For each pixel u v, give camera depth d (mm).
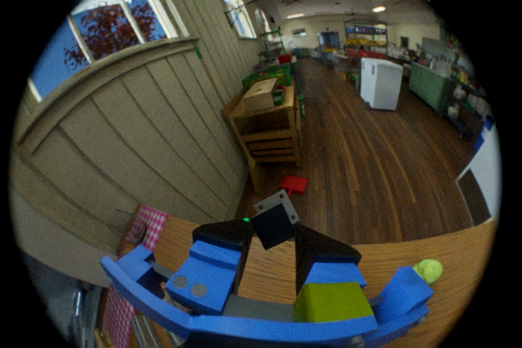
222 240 56
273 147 1371
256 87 1065
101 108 291
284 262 190
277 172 1498
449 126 719
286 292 158
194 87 791
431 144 840
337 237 885
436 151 758
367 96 1680
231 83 1255
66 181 187
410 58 1503
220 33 936
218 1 746
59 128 138
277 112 1502
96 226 294
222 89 1102
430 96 961
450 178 518
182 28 539
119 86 339
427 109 1143
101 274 220
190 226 295
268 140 1404
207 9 663
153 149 576
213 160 1047
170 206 679
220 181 1135
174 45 529
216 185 1085
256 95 910
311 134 1712
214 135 1047
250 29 1742
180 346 92
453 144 594
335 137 1532
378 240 723
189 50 665
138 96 446
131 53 305
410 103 1412
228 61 1143
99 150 318
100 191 328
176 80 640
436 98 816
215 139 1064
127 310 168
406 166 915
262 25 1003
